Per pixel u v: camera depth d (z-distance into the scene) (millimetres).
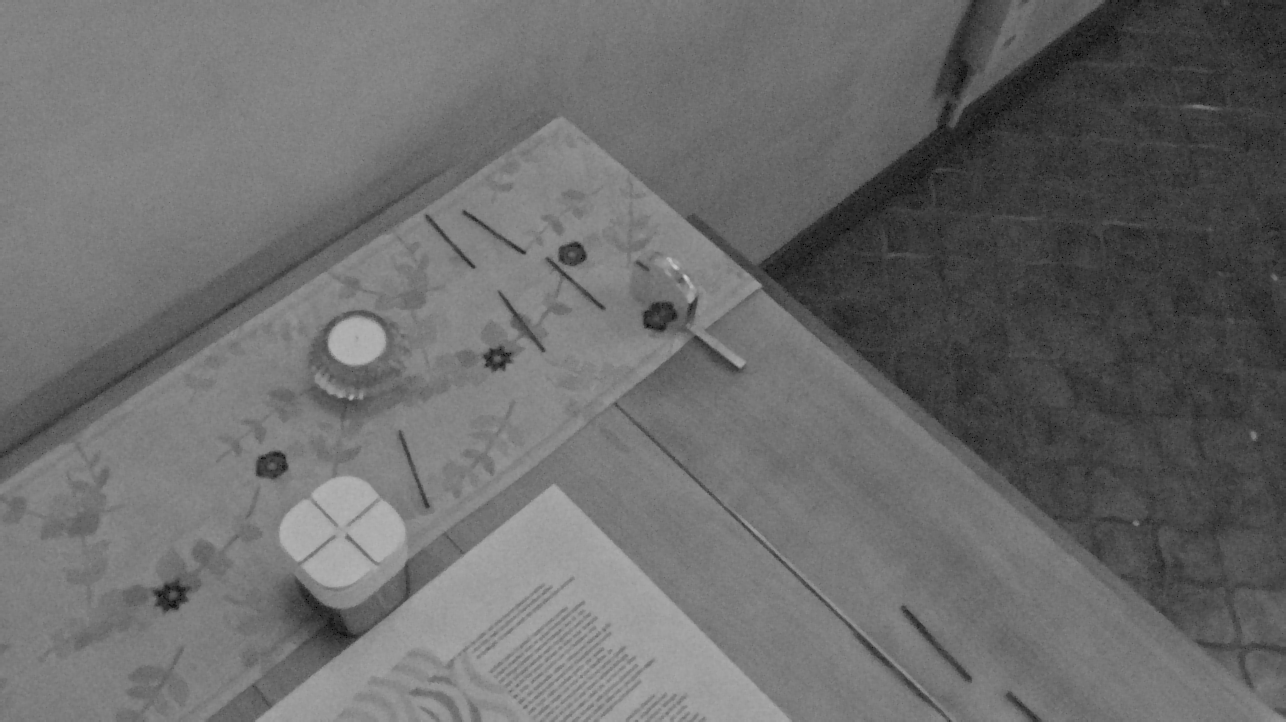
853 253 2001
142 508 912
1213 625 1723
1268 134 2174
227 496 920
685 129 1445
